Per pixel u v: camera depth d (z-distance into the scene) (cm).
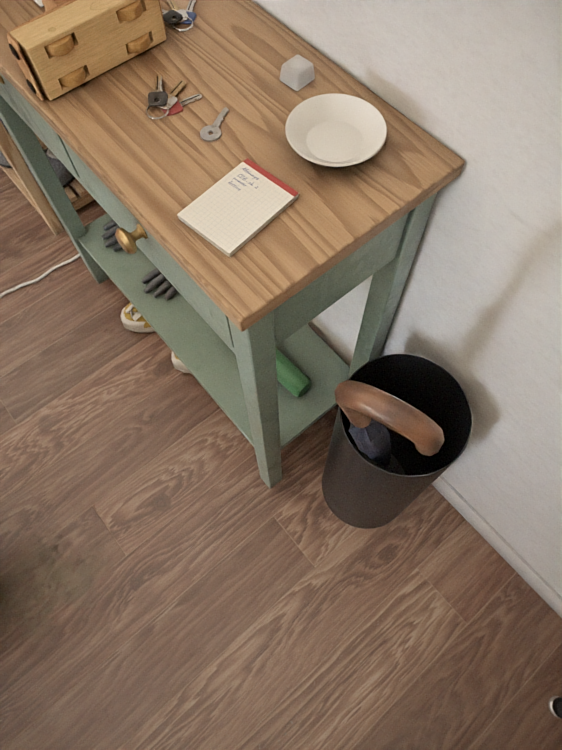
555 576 103.8
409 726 103.7
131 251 64.3
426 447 40.7
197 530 119.5
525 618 111.5
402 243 68.1
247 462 126.0
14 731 104.0
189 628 111.2
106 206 73.7
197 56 65.5
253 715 104.7
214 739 103.1
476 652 108.9
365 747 102.4
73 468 125.7
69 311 144.0
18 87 64.3
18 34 57.6
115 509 121.6
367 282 91.8
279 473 117.6
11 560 117.2
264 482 123.9
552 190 52.4
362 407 40.3
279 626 111.2
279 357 111.2
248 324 51.1
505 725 103.7
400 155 58.4
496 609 112.3
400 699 105.6
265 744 102.7
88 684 107.2
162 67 64.7
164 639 110.4
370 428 60.4
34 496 123.0
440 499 122.0
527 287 62.9
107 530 119.7
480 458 98.4
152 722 104.4
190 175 57.4
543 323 64.4
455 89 54.2
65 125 60.7
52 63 59.4
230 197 55.2
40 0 70.0
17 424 130.5
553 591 107.4
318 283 60.6
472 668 107.8
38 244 153.6
